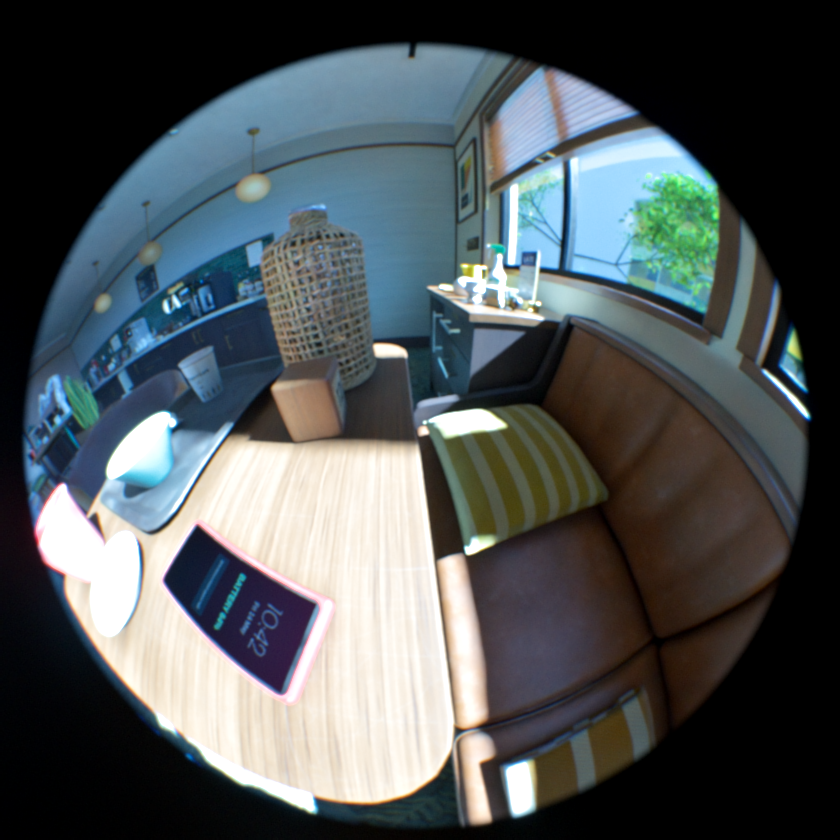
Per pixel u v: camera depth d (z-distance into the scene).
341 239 0.179
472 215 1.207
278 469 0.200
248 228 1.308
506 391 0.681
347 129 0.753
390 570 0.133
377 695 0.070
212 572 0.104
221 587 0.097
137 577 0.071
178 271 1.295
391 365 0.371
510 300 0.597
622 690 0.118
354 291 0.229
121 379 1.438
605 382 0.411
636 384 0.325
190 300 1.330
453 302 0.707
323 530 0.154
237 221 1.206
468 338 0.668
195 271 1.395
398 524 0.159
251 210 1.176
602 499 0.399
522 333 0.609
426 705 0.066
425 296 2.146
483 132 0.516
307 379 0.187
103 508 0.116
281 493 0.179
